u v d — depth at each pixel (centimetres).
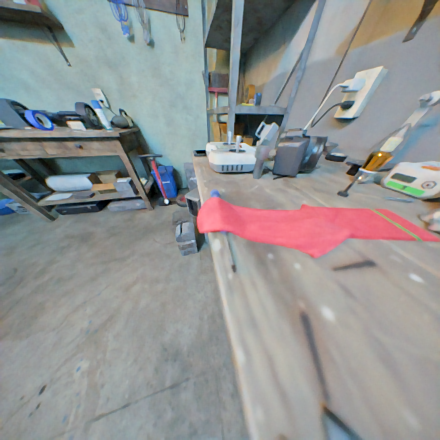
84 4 82.2
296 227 14.1
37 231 116.3
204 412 47.0
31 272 86.5
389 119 36.8
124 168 154.3
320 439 5.3
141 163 155.0
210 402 48.7
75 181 128.1
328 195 22.1
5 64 89.8
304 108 62.0
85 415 46.0
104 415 46.1
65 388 50.4
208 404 48.3
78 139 89.6
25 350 58.2
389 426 5.5
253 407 5.8
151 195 167.7
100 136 88.2
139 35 94.7
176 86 117.4
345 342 7.6
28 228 119.0
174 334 63.6
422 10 28.9
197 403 48.4
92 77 102.6
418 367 6.9
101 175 136.2
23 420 45.0
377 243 13.7
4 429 43.7
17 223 124.0
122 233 116.6
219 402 48.7
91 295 76.4
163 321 67.5
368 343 7.6
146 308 71.8
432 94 25.2
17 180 121.5
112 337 62.2
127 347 59.7
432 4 28.4
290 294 9.6
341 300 9.3
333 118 50.6
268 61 81.2
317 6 47.2
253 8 61.3
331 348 7.4
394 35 33.9
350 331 8.0
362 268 11.3
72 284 81.0
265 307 8.9
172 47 102.0
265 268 11.2
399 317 8.6
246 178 27.6
